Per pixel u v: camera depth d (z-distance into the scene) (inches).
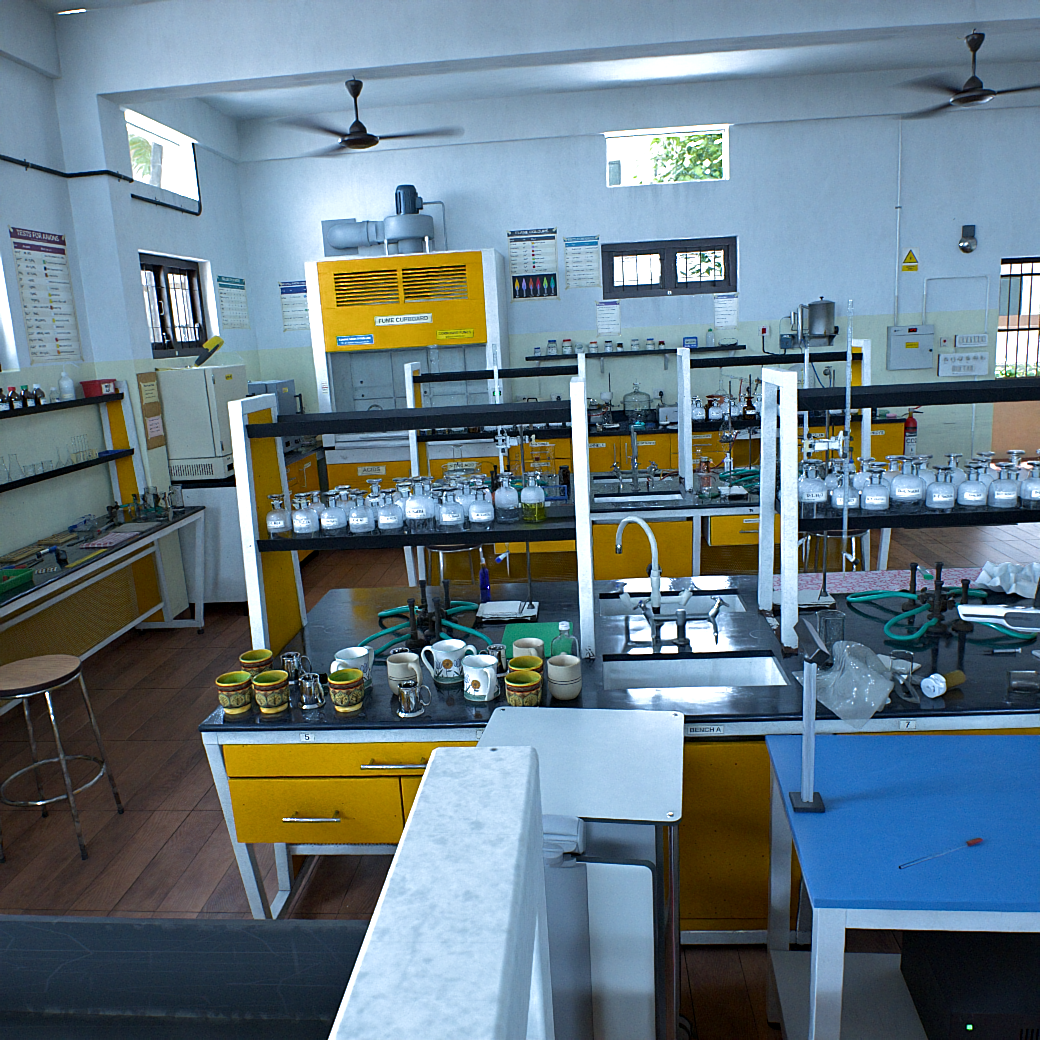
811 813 66.21
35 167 179.20
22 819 130.15
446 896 9.15
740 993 88.64
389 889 9.32
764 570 107.07
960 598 109.32
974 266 279.73
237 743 86.17
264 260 296.07
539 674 84.52
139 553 200.23
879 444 268.06
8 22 169.26
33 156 180.07
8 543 168.60
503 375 189.04
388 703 88.13
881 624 101.99
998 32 179.09
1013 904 54.70
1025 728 79.98
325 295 266.21
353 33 180.94
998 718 79.81
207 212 265.42
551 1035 13.13
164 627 212.12
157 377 212.33
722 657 97.01
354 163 286.80
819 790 69.36
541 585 125.71
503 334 277.66
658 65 251.38
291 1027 12.71
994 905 54.89
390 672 89.16
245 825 88.32
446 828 10.43
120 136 197.21
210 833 124.00
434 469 277.51
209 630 214.11
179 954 13.01
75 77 186.91
